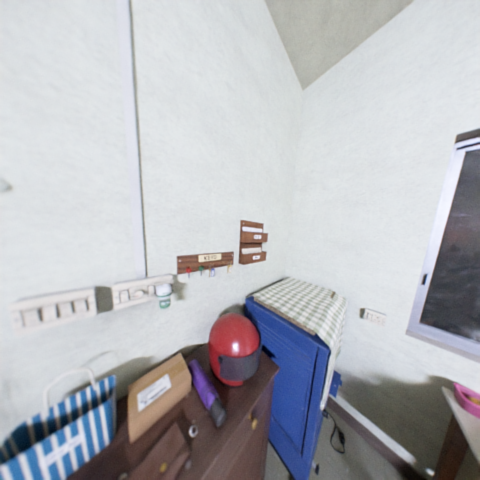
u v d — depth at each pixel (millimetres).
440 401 670
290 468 643
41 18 275
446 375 653
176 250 535
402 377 764
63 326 351
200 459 337
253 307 784
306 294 862
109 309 412
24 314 282
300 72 974
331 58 890
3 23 249
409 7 675
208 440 369
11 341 300
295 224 1211
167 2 413
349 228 912
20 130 275
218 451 351
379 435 854
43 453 269
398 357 771
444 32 606
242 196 761
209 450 352
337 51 855
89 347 392
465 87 576
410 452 757
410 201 707
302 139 1120
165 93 440
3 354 295
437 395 676
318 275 1084
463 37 574
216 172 618
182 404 443
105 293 401
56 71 295
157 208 468
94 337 397
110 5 336
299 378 591
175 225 519
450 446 603
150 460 322
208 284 672
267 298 778
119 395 462
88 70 325
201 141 548
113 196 385
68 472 302
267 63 761
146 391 420
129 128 382
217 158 612
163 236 494
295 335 582
